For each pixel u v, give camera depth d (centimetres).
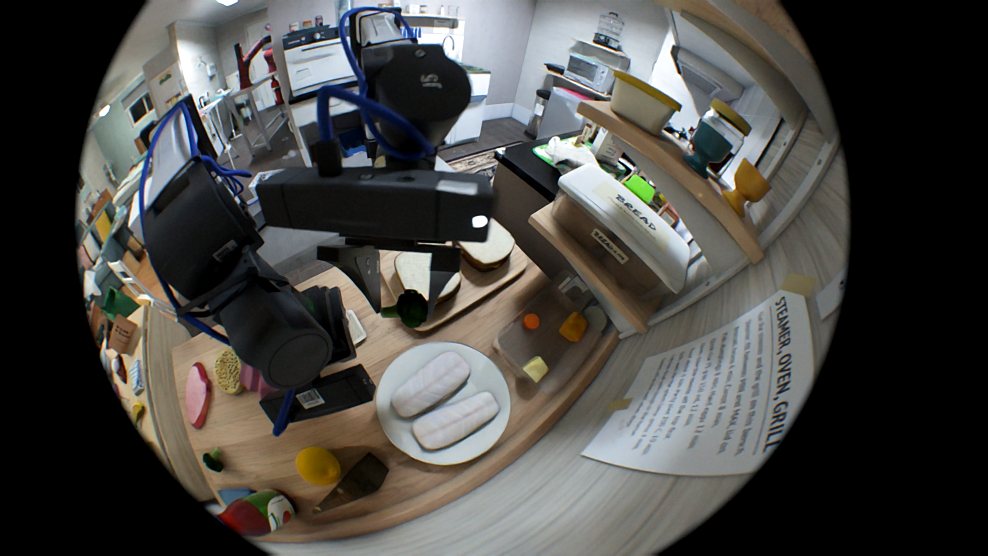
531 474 12.9
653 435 7.5
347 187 8.5
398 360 28.2
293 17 89.0
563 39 198.7
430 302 20.1
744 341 5.9
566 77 201.3
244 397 17.7
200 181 7.4
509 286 40.7
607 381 21.8
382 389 24.9
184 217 6.2
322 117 7.8
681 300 19.9
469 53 211.4
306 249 43.5
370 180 9.2
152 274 69.6
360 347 29.9
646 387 13.8
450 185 9.3
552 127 228.0
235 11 123.4
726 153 11.3
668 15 22.5
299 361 9.8
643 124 18.6
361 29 23.0
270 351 7.8
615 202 29.6
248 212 11.3
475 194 9.0
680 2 9.2
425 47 11.2
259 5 158.6
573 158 64.7
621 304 27.0
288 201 8.6
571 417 20.1
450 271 14.3
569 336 32.8
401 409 22.9
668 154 15.7
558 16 183.3
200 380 14.2
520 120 320.4
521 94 295.5
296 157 206.5
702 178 14.4
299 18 92.9
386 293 37.0
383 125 13.5
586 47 183.3
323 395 12.6
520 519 6.5
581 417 18.4
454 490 14.0
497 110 305.6
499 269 41.5
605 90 182.6
